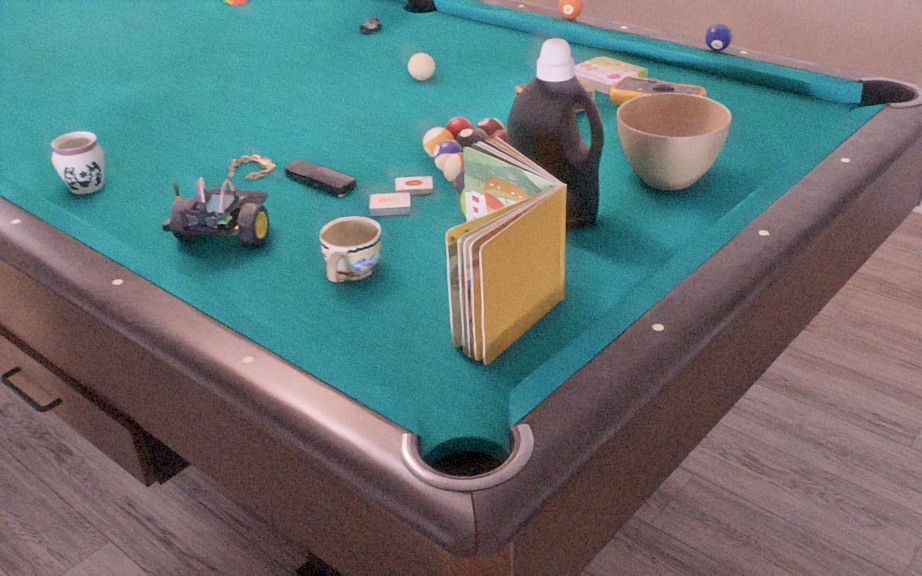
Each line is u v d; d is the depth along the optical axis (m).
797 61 1.938
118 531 2.008
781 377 2.325
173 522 2.021
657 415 1.191
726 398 1.376
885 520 1.936
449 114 1.895
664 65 2.062
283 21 2.440
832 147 1.604
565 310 1.313
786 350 2.412
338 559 1.173
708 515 1.968
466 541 0.950
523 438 1.040
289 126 1.882
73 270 1.387
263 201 1.526
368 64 2.151
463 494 0.980
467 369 1.215
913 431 2.147
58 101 2.050
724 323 1.232
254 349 1.205
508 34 2.277
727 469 2.075
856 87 1.830
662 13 3.244
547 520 1.045
